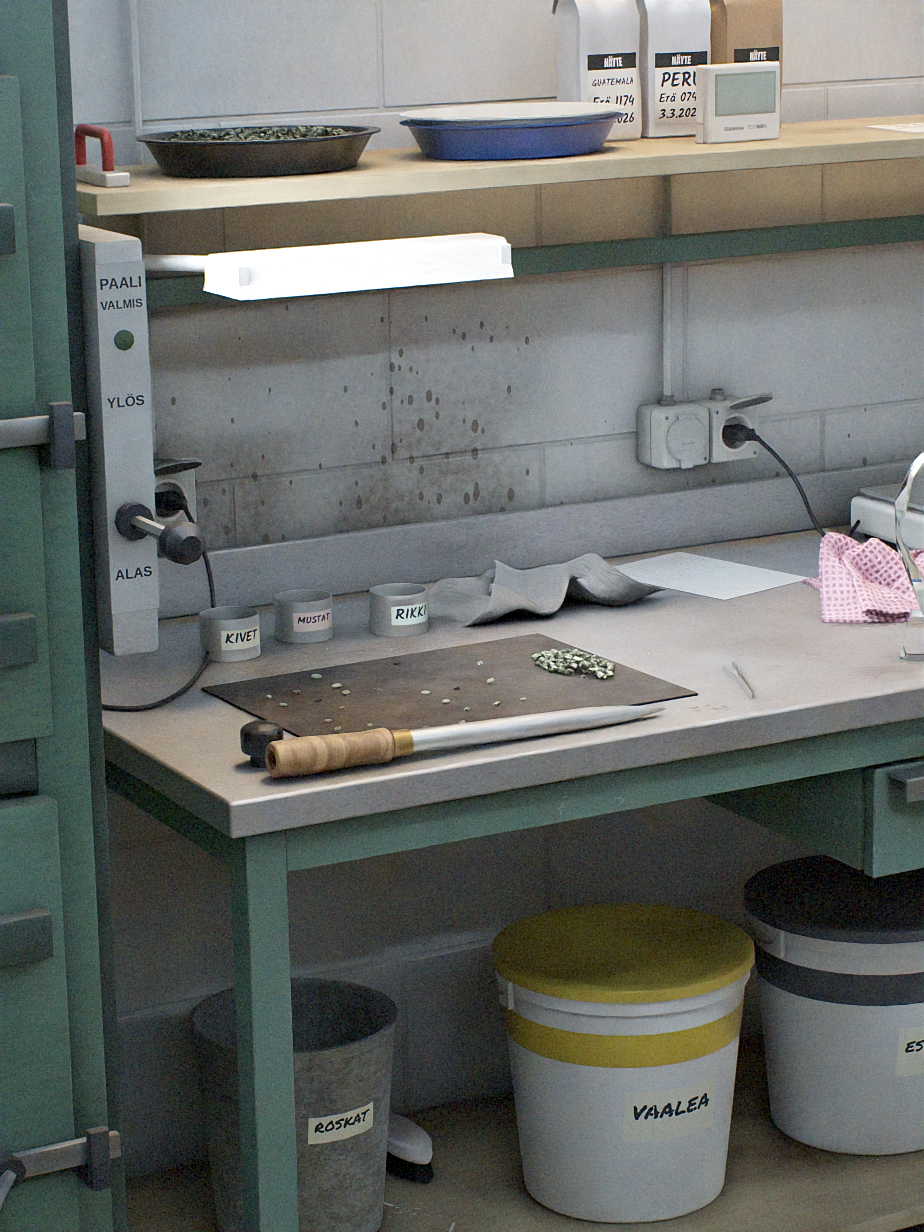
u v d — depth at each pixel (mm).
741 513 3699
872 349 3777
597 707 2895
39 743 2601
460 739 2815
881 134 3432
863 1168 3445
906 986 3408
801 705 2960
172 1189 3426
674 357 3640
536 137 3193
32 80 2483
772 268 3682
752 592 3429
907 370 3809
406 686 3046
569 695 3001
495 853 3657
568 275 3548
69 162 2543
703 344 3656
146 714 2973
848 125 3567
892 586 3375
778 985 3474
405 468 3495
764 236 3603
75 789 2626
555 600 3332
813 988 3433
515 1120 3598
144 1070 3487
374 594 3263
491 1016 3701
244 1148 2819
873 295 3761
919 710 3028
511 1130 3570
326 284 2954
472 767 2791
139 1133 3500
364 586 3470
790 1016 3471
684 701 2982
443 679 3071
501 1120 3599
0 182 2457
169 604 3357
